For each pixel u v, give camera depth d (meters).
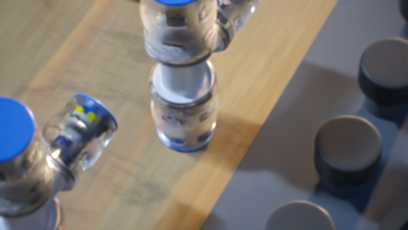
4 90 0.504
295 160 0.476
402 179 0.470
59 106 0.499
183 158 0.483
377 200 0.465
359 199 0.466
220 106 0.497
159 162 0.482
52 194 0.413
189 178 0.477
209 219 0.462
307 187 0.469
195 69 0.440
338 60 0.504
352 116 0.450
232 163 0.481
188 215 0.468
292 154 0.478
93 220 0.467
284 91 0.496
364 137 0.445
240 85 0.503
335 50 0.507
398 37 0.511
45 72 0.509
